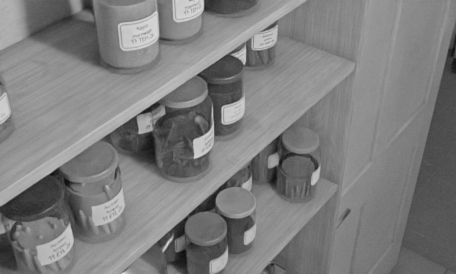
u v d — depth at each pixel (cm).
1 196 70.6
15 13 93.3
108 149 94.5
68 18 100.9
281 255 189.5
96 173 90.2
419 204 346.8
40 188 87.9
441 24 226.1
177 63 90.9
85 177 89.6
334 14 135.9
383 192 250.1
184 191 107.0
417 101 239.5
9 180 71.8
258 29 100.9
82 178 89.7
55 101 83.6
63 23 99.6
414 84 228.1
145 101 84.8
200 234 129.0
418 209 343.8
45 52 92.9
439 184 359.2
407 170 267.2
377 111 206.6
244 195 137.8
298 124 158.5
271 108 125.4
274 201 155.6
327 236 172.7
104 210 94.0
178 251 137.6
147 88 86.0
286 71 135.7
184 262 140.6
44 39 95.8
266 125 121.1
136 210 103.5
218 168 111.6
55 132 78.5
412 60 215.6
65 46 94.3
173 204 104.6
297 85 131.6
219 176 110.0
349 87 143.1
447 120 405.3
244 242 138.7
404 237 328.2
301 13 141.0
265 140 117.9
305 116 155.7
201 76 110.1
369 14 170.6
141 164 112.3
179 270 138.9
